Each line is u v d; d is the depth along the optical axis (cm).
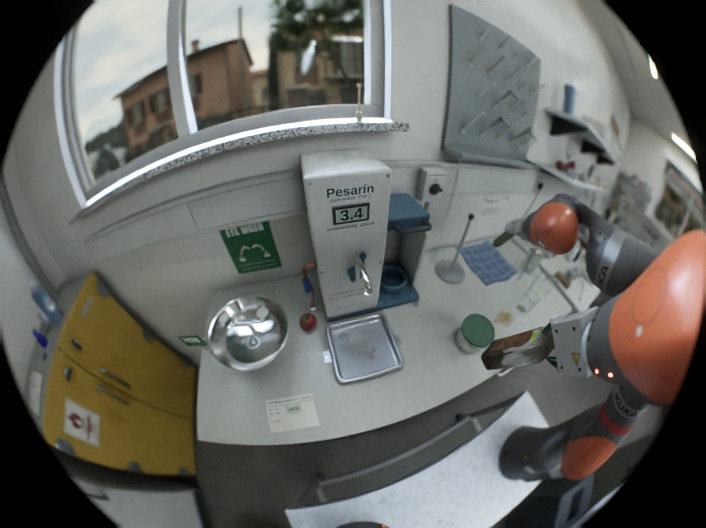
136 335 71.0
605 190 80.7
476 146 66.5
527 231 44.1
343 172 38.6
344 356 60.9
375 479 74.6
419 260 69.2
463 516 20.0
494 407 68.1
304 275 63.4
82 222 37.5
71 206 30.1
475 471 34.2
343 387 53.4
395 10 31.1
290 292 81.6
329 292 60.1
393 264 88.7
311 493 47.9
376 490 35.8
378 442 95.4
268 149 54.8
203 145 45.6
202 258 72.0
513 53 37.9
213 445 81.2
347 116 57.7
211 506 39.5
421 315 72.0
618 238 14.8
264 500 56.5
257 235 72.6
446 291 79.8
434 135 63.2
